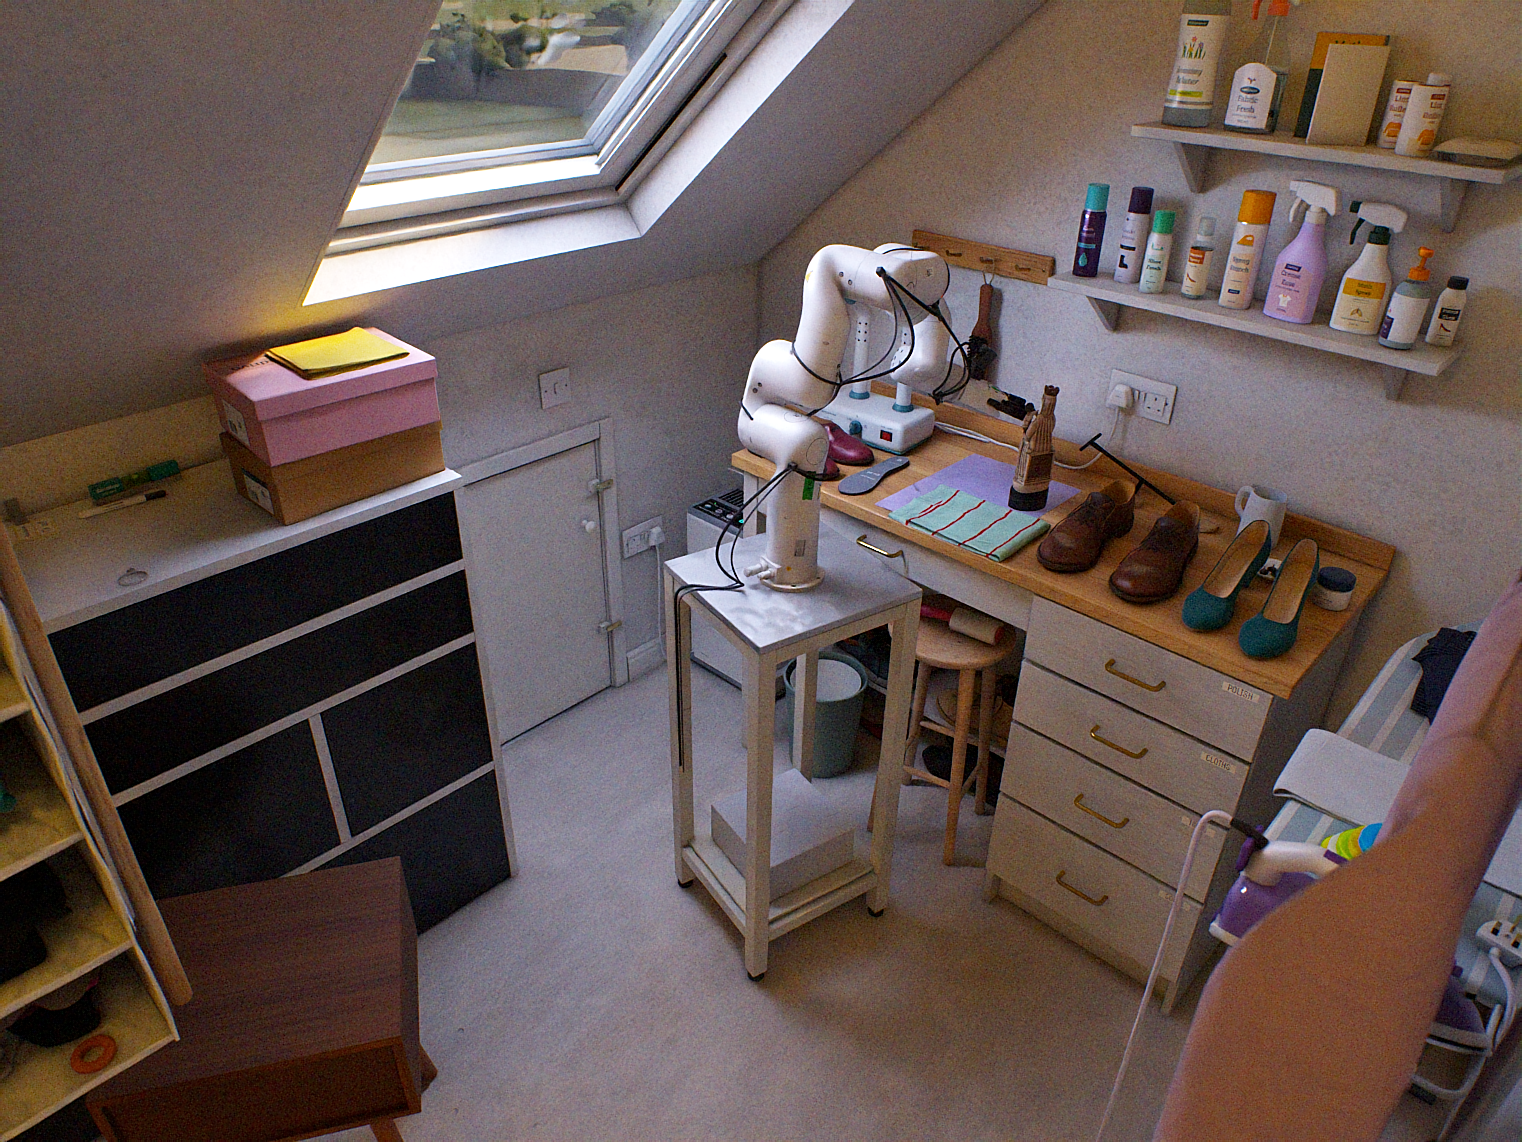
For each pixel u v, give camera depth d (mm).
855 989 2126
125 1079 1335
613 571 2824
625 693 2991
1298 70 1769
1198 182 1933
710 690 3010
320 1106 1444
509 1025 2039
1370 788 1362
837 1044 2015
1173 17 1879
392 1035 1404
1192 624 1739
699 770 2708
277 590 1693
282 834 1872
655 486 2843
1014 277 2284
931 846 2482
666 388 2739
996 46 2132
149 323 1533
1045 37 2058
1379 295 1729
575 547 2709
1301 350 1933
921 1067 1973
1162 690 1790
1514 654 501
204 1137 1410
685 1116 1880
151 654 1576
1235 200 1920
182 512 1741
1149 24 1912
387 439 1782
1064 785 2023
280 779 1827
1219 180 1927
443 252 1915
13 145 1044
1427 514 1879
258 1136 1439
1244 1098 581
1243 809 1816
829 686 2742
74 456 1760
